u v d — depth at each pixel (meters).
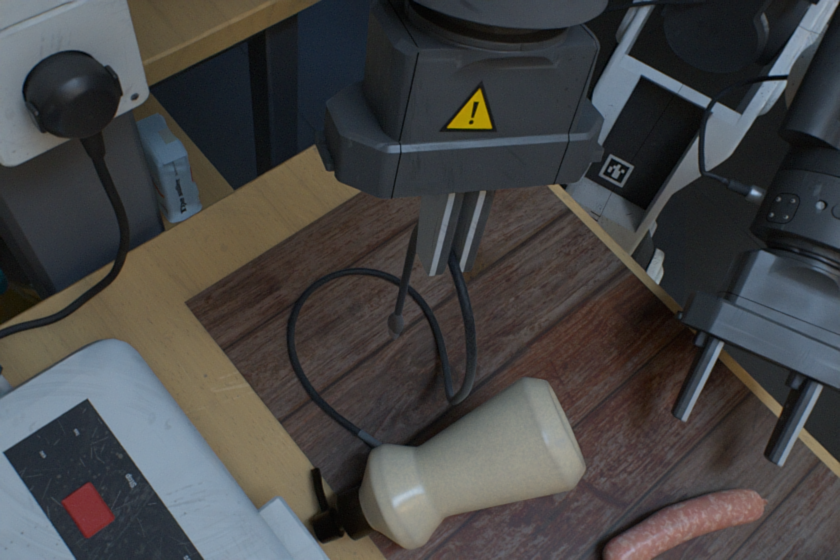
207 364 0.589
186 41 0.711
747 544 0.590
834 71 0.526
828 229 0.528
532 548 0.565
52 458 0.469
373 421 0.587
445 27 0.305
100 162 0.449
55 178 0.537
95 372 0.495
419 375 0.608
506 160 0.344
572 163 0.357
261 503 0.552
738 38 0.837
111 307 0.597
